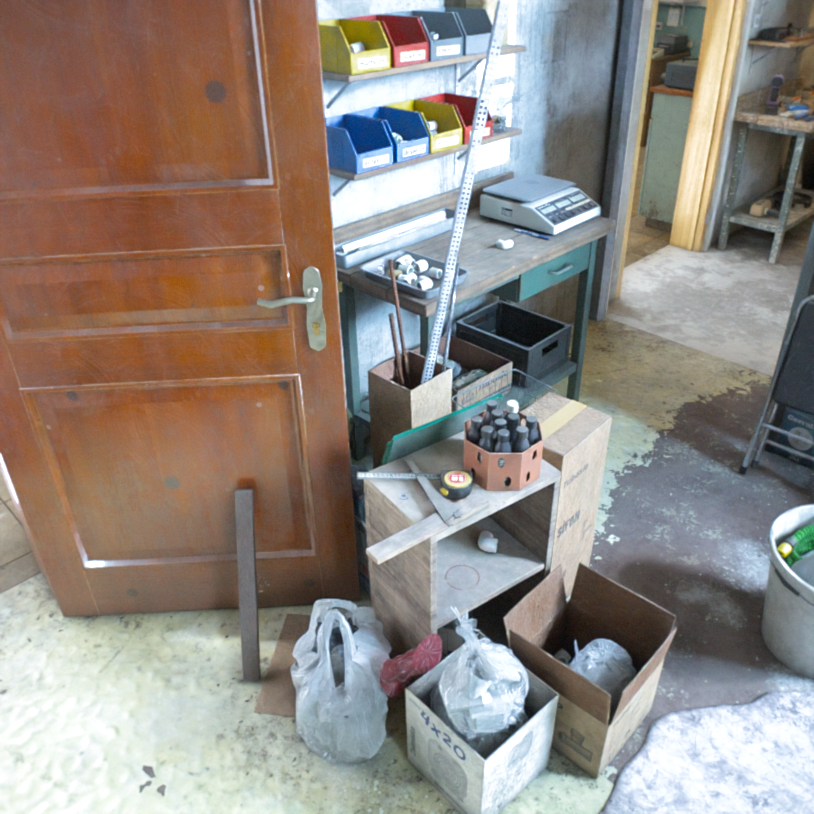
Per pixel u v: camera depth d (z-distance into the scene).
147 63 1.448
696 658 2.067
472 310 3.184
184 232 1.631
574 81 3.094
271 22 1.422
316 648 1.867
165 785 1.787
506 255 2.472
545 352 3.082
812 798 1.711
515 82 2.839
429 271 2.308
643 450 2.892
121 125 1.507
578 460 1.952
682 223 4.611
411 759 1.811
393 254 2.411
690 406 3.149
